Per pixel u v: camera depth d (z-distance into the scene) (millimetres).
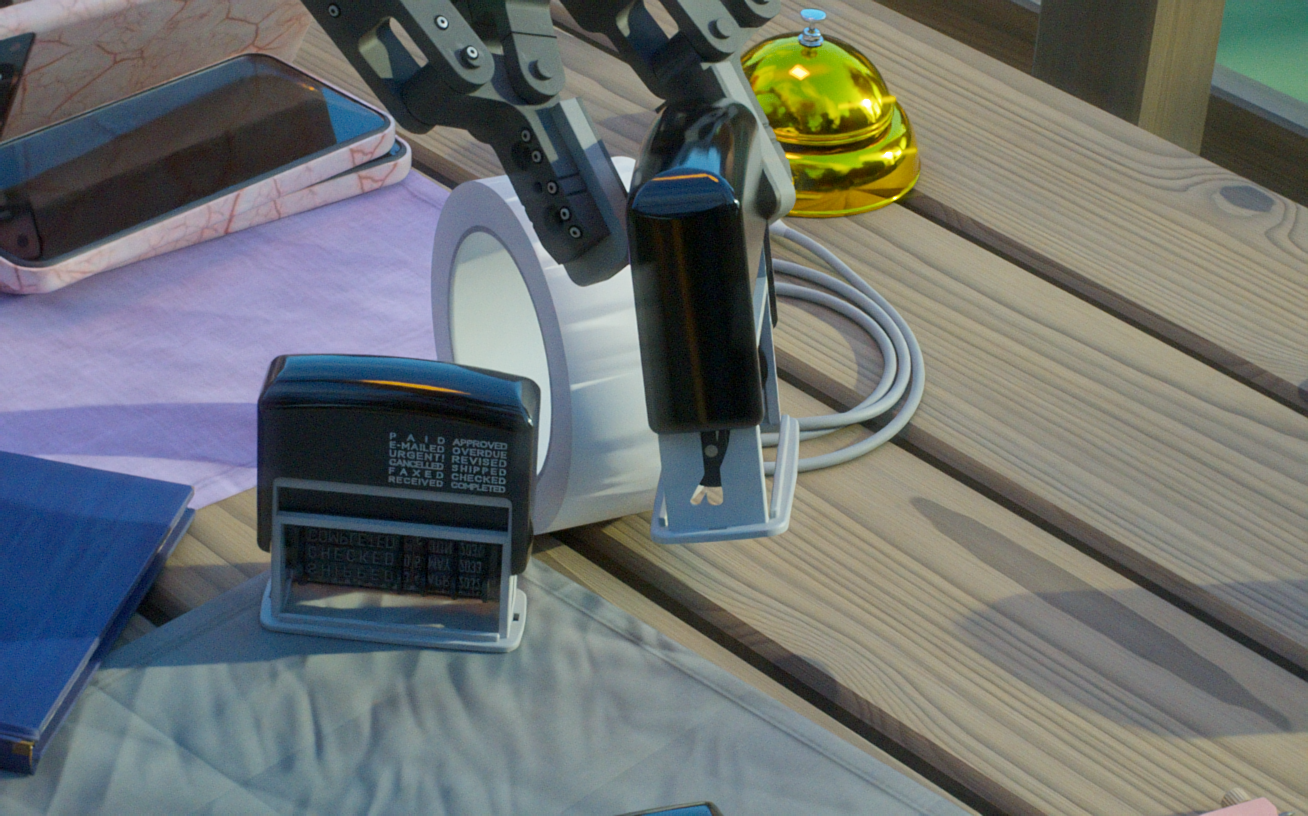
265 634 940
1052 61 1889
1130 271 1156
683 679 936
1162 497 1035
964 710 934
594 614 960
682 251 682
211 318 1084
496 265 1004
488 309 1012
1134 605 984
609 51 1286
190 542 977
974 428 1061
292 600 955
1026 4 2697
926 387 1081
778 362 1093
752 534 702
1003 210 1187
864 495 1024
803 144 1170
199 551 974
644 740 911
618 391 935
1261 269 1164
